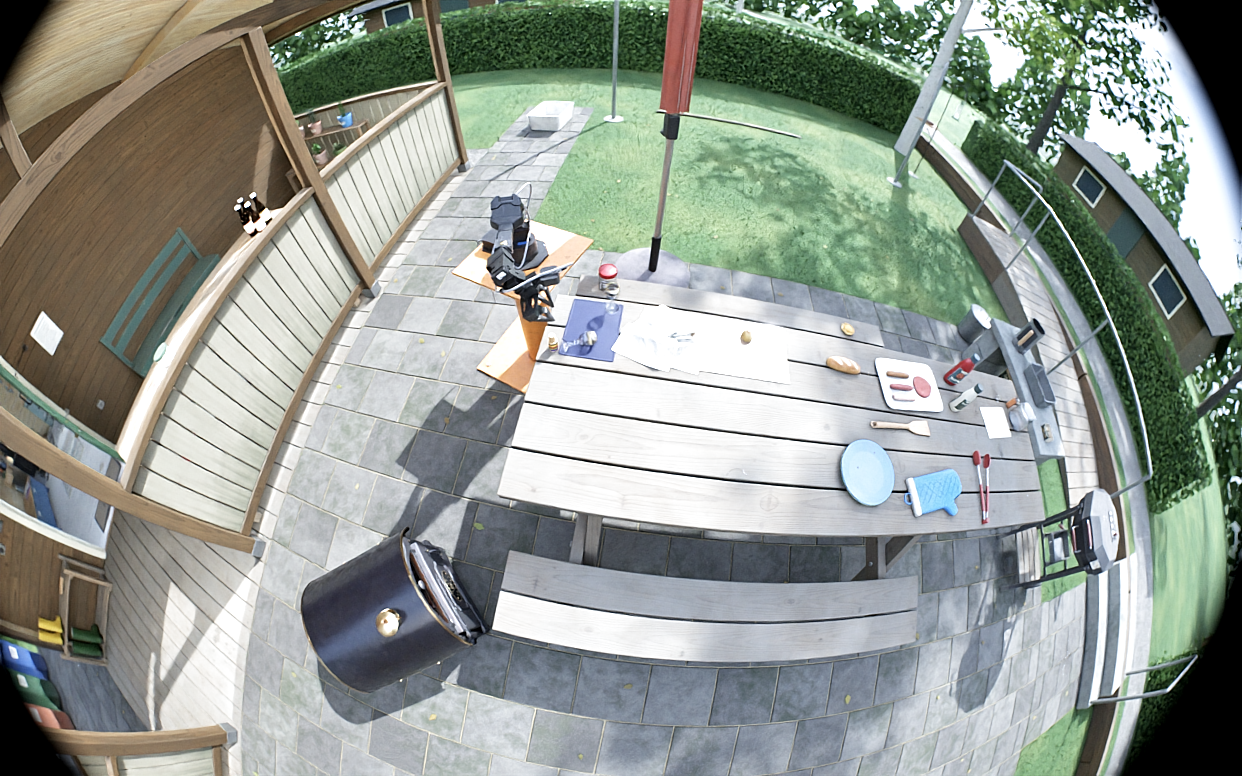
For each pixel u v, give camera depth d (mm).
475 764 985
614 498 970
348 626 843
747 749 1024
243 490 1339
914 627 918
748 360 1199
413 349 2118
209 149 1882
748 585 1087
